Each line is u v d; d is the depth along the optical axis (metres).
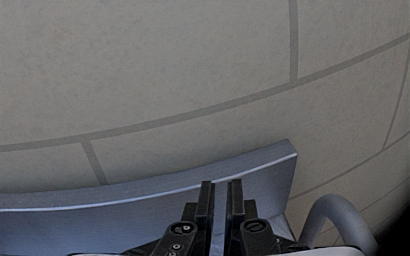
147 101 0.255
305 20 0.230
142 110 0.258
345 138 0.286
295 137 0.278
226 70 0.245
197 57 0.241
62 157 0.278
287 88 0.254
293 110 0.264
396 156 0.319
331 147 0.289
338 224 0.167
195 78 0.248
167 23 0.230
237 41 0.236
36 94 0.252
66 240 0.254
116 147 0.273
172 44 0.237
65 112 0.259
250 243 0.078
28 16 0.228
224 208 0.237
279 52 0.240
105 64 0.242
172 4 0.225
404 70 0.254
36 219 0.240
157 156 0.278
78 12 0.227
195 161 0.282
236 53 0.240
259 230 0.086
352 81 0.255
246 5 0.225
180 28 0.232
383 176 0.336
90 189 0.249
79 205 0.233
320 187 0.319
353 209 0.166
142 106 0.257
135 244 0.256
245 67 0.245
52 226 0.244
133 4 0.225
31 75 0.246
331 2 0.224
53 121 0.262
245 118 0.264
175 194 0.225
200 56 0.240
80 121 0.262
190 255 0.092
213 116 0.262
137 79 0.247
